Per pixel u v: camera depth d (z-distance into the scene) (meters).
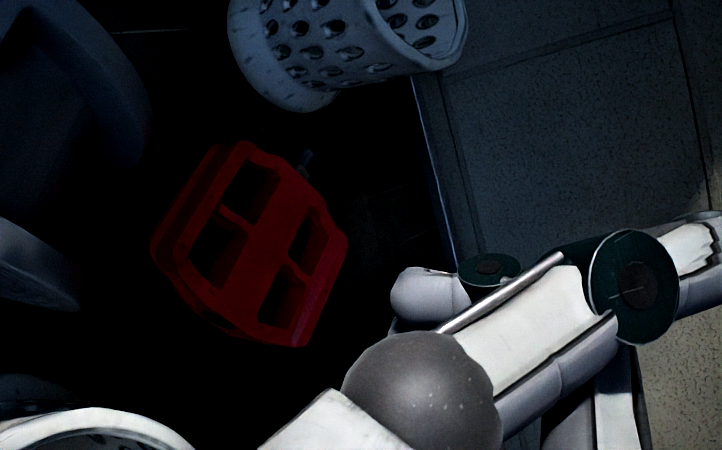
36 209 0.140
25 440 0.129
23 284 0.138
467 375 0.066
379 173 0.415
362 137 0.405
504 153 0.519
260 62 0.320
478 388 0.065
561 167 0.485
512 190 0.523
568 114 0.468
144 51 0.284
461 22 0.317
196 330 0.291
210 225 0.304
